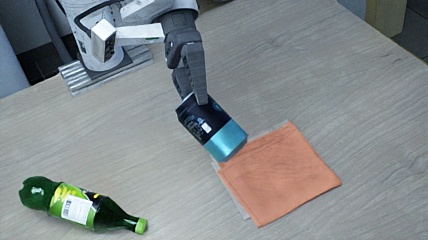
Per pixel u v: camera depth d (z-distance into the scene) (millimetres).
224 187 1011
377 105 1111
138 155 1091
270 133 1083
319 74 1196
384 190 966
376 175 990
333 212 946
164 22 788
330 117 1103
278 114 1125
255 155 1045
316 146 1054
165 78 1246
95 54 801
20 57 2578
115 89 1240
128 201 1014
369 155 1024
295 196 965
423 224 911
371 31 1278
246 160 1039
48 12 2416
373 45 1242
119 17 2267
